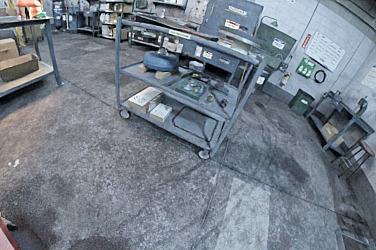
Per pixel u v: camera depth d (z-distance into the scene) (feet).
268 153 4.863
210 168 3.693
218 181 3.440
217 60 8.070
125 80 5.952
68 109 3.648
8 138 2.094
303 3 5.963
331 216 3.166
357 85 6.319
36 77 3.260
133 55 8.959
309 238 2.525
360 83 6.062
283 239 2.479
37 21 2.376
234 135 5.096
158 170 3.218
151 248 1.917
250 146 4.875
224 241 2.310
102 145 3.203
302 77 8.846
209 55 8.061
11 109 2.676
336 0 4.812
